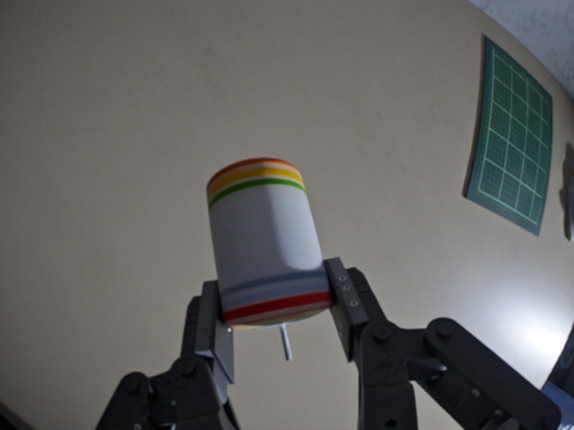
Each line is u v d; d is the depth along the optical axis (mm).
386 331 76
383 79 335
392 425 51
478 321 393
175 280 333
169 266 331
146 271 328
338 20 320
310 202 341
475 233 372
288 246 94
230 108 320
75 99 292
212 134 321
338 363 369
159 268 330
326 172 339
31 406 322
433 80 342
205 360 82
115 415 57
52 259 310
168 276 332
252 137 326
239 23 308
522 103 361
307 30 318
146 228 323
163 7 292
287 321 93
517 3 259
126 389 64
